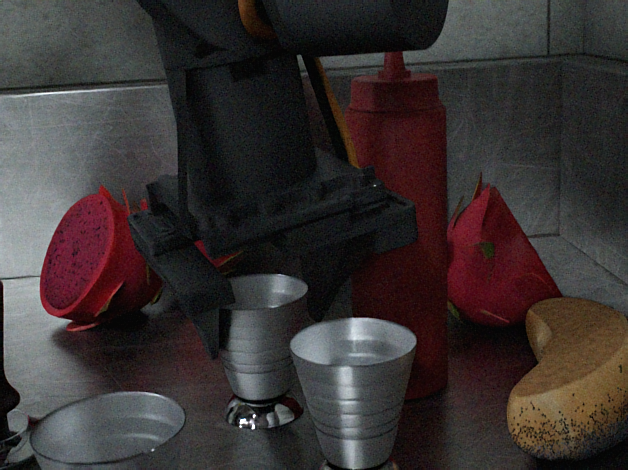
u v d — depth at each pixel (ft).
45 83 2.457
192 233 1.350
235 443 1.524
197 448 1.515
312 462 1.451
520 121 2.519
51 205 2.444
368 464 1.335
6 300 2.304
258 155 1.255
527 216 2.591
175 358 1.888
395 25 1.067
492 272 1.835
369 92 1.527
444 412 1.593
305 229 1.235
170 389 1.743
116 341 1.997
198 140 1.264
